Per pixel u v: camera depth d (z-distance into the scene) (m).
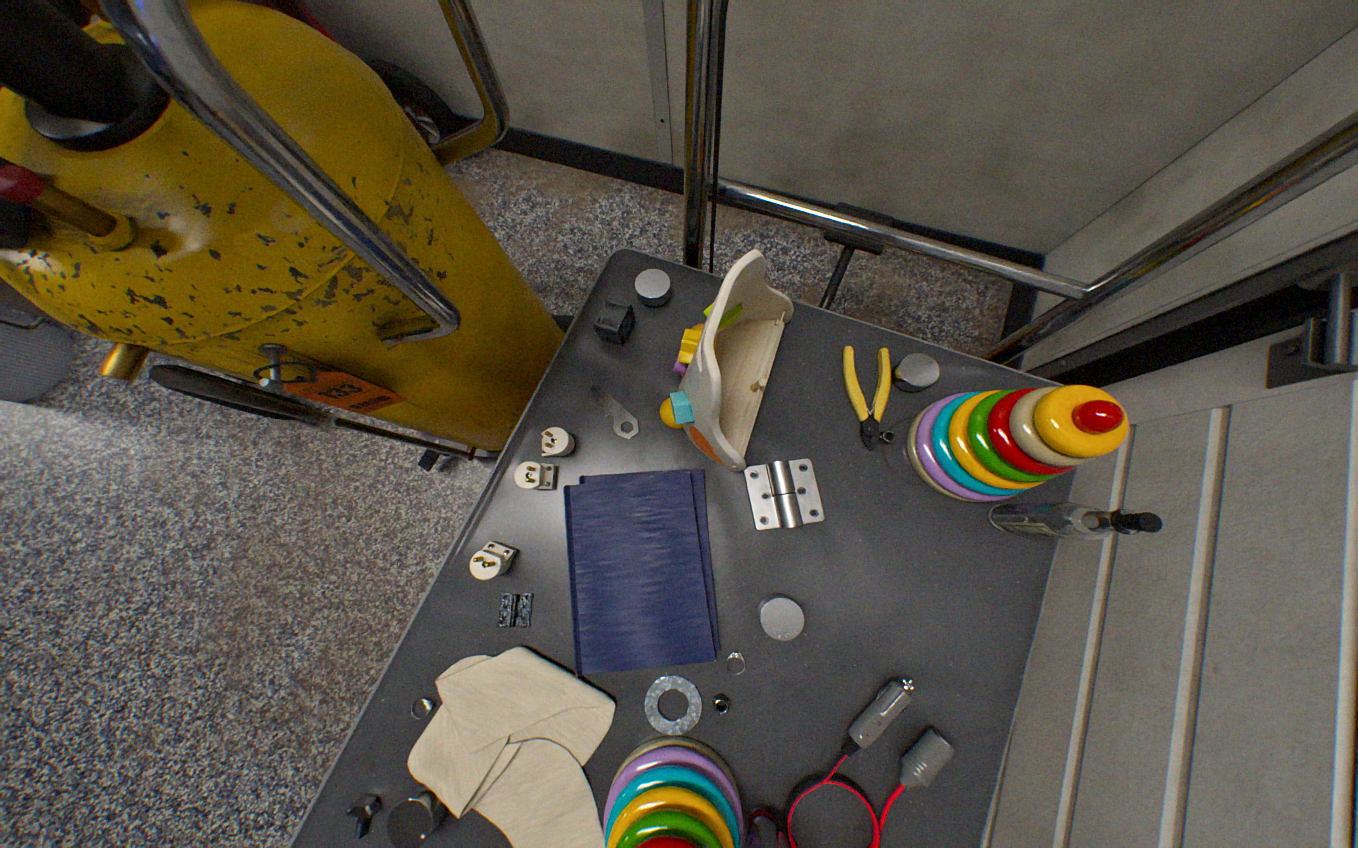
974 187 0.869
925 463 0.425
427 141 1.170
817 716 0.400
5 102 0.319
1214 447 0.454
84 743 0.905
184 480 1.030
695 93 0.353
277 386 0.343
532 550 0.447
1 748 0.910
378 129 0.338
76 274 0.287
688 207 0.474
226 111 0.162
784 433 0.463
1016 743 0.550
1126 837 0.406
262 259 0.301
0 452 1.069
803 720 0.400
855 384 0.461
